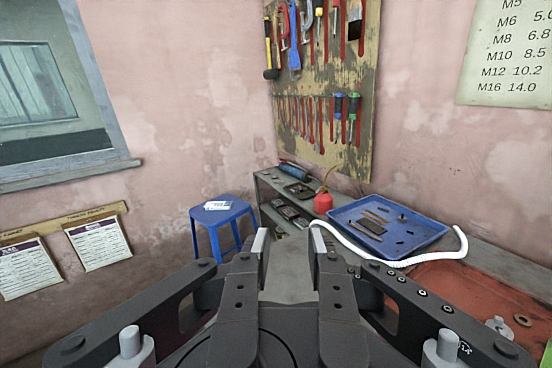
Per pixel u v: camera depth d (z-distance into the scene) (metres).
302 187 1.250
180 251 1.560
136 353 0.069
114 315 0.075
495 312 0.470
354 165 1.027
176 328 0.088
